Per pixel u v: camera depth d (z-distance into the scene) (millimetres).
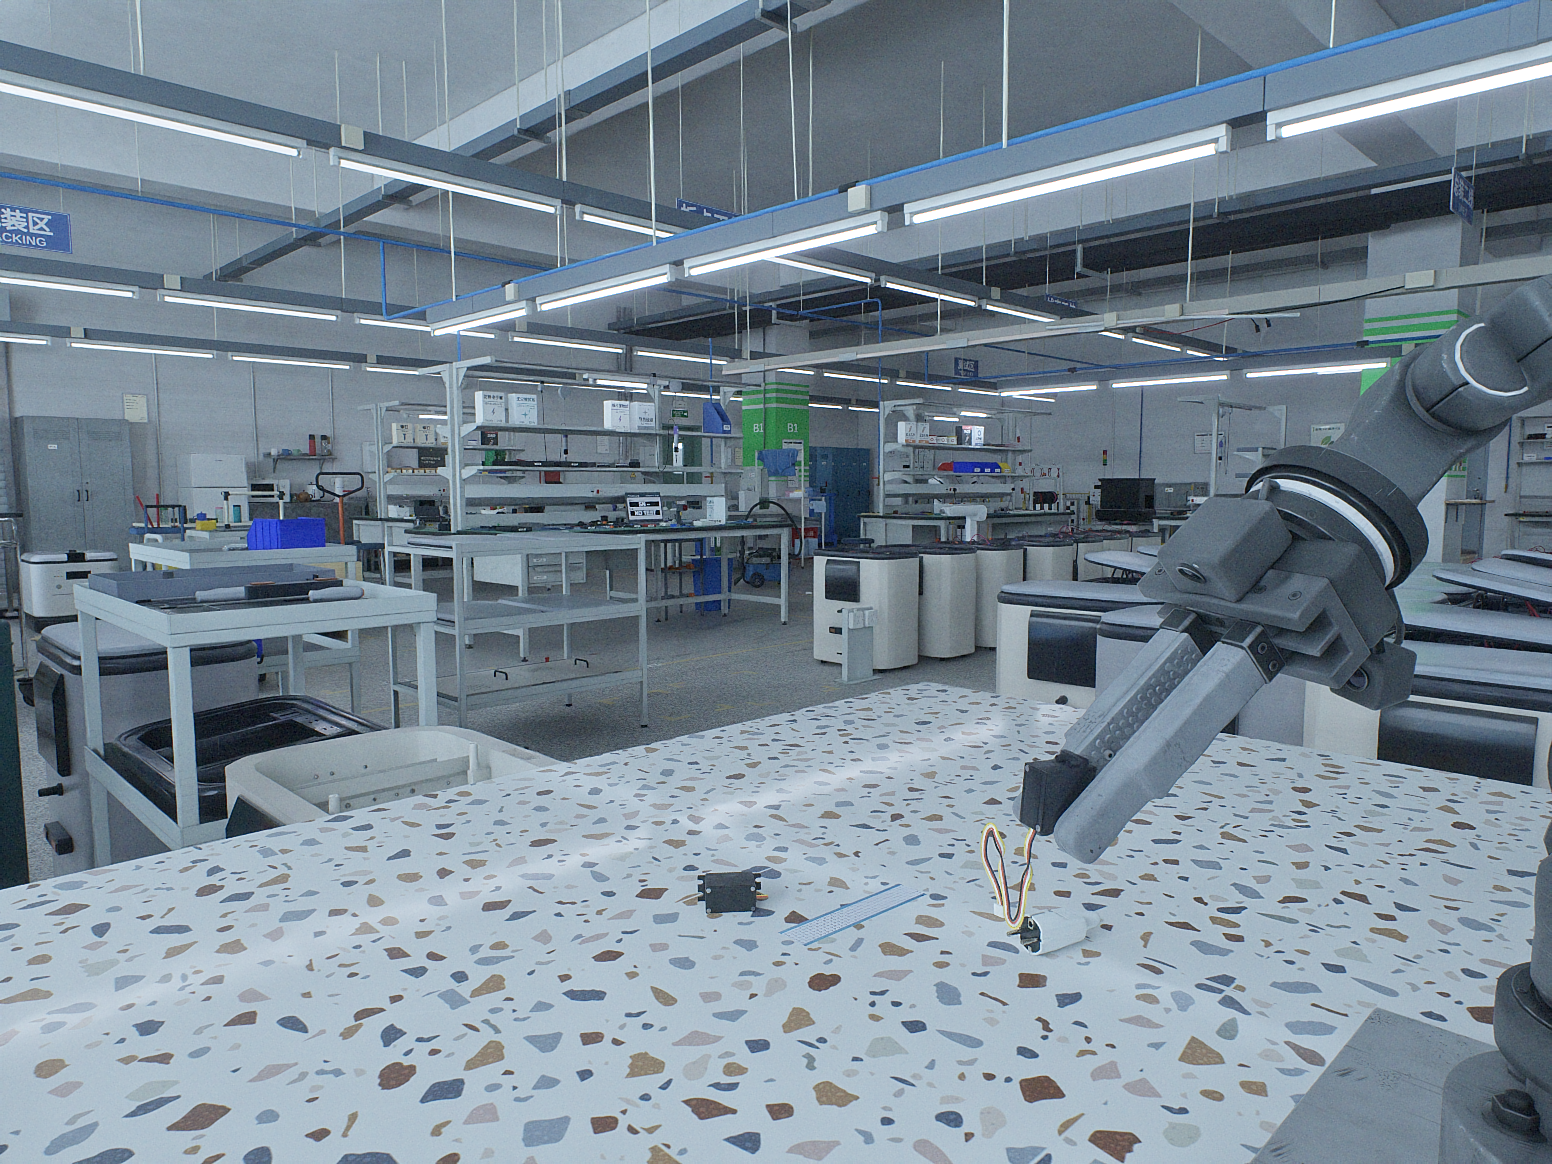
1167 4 6978
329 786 1469
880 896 821
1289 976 687
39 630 7263
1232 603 374
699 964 705
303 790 1443
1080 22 7247
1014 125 9319
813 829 982
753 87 8421
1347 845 936
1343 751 2112
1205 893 827
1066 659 3399
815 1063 584
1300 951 724
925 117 9113
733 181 11020
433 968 700
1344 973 691
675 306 16130
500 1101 549
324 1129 525
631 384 7186
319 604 1706
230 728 2194
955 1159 501
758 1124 529
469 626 3865
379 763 1697
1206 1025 625
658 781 1142
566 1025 626
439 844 943
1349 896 820
